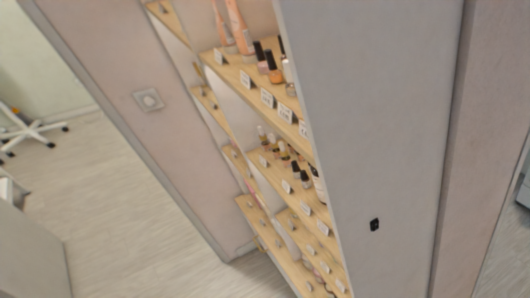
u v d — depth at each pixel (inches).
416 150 22.41
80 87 125.28
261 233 61.92
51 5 38.31
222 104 34.01
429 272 38.75
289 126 20.85
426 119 21.14
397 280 33.60
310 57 13.48
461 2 17.28
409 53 16.93
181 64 48.62
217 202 68.05
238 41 26.61
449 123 23.31
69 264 79.11
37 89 118.01
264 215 65.26
